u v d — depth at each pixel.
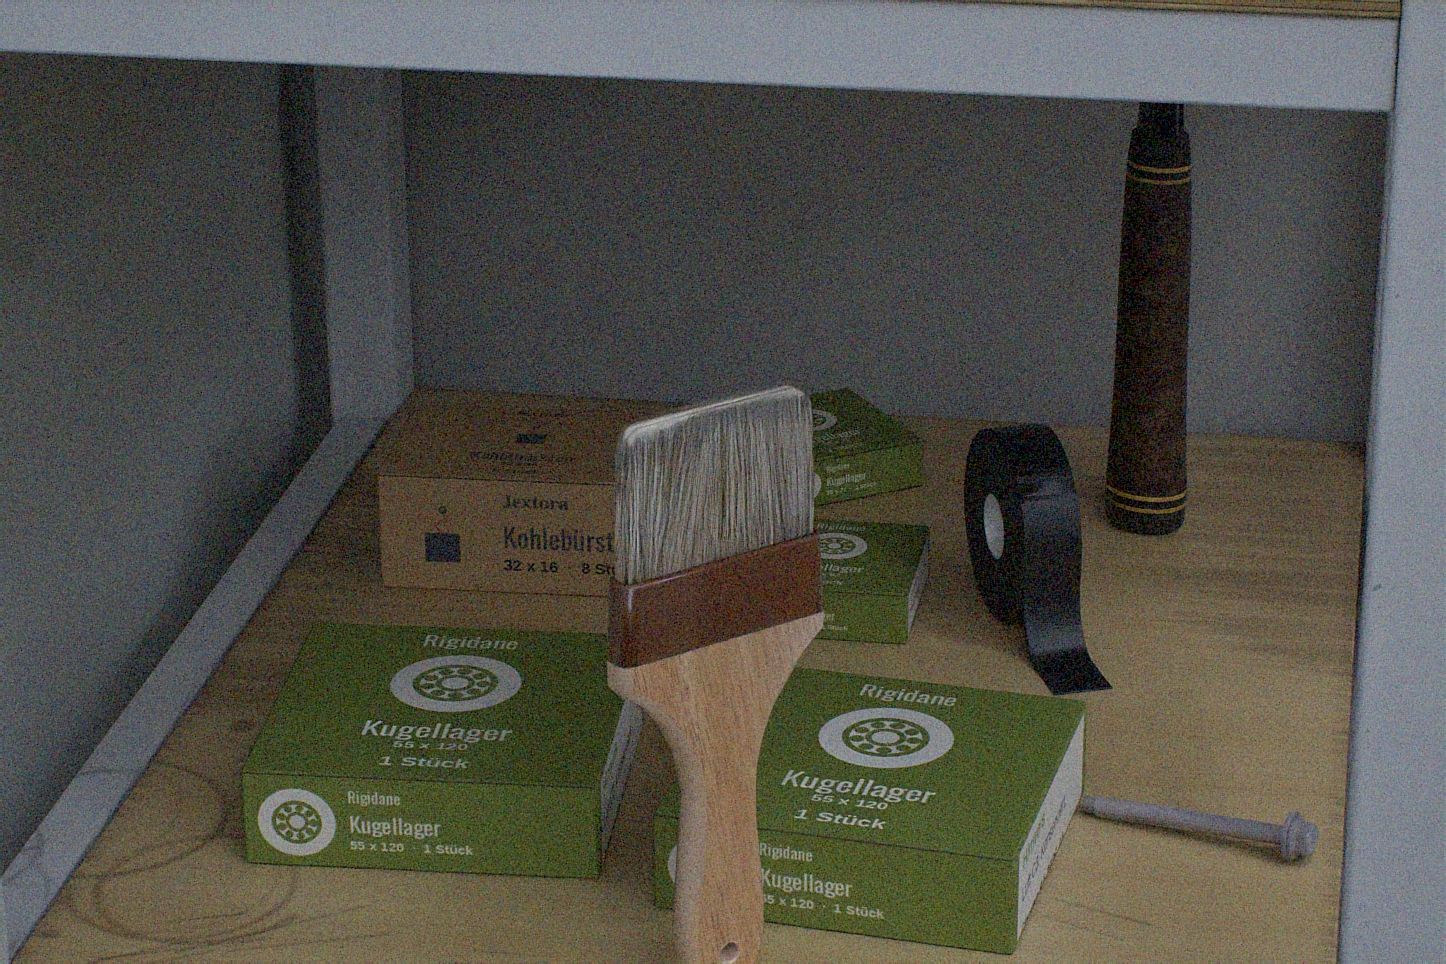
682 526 1.253
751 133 1.861
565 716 1.451
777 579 1.282
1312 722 1.531
